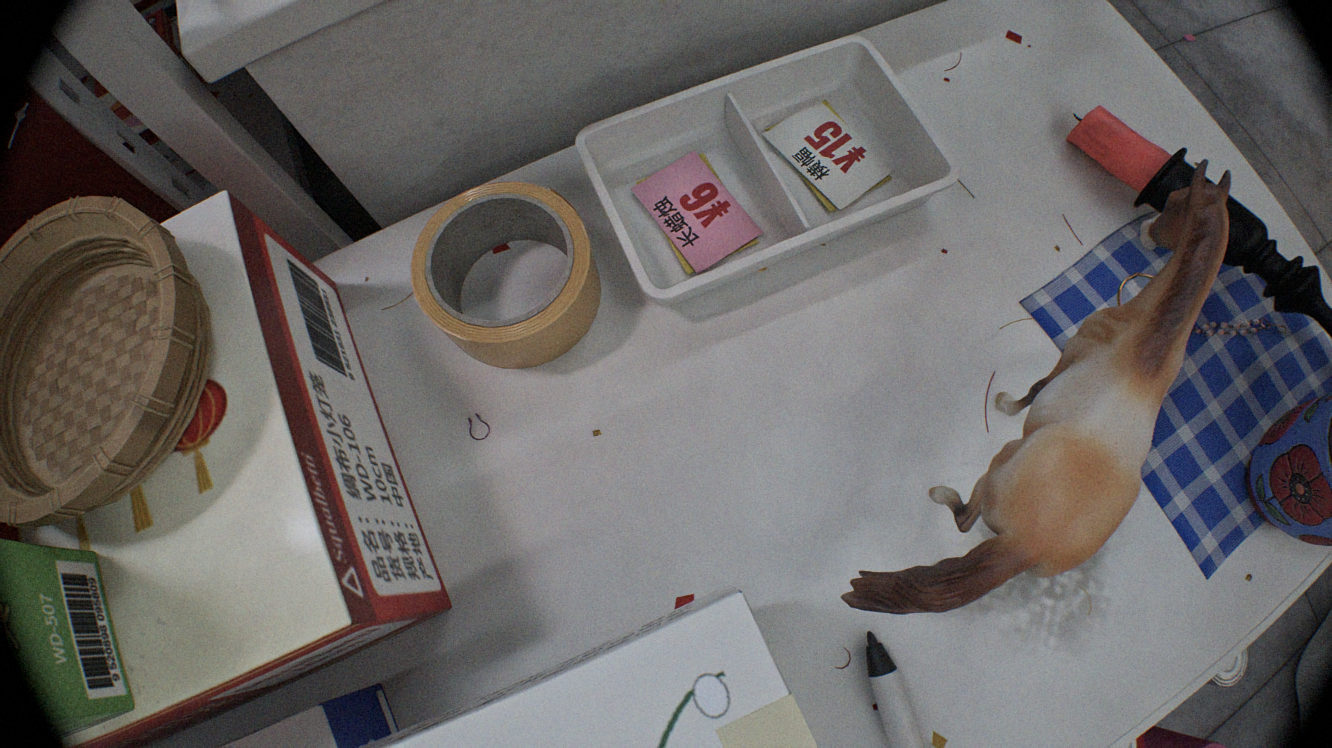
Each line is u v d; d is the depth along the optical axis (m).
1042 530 0.223
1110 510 0.218
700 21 0.434
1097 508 0.218
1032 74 0.430
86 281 0.264
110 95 0.574
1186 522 0.334
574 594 0.331
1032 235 0.390
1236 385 0.358
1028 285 0.380
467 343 0.332
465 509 0.345
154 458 0.230
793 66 0.395
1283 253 0.386
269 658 0.221
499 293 0.384
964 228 0.392
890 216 0.389
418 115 0.394
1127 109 0.421
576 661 0.228
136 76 0.264
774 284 0.383
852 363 0.367
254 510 0.238
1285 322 0.369
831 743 0.307
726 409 0.360
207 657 0.221
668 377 0.366
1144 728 0.304
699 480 0.348
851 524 0.340
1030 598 0.325
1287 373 0.359
